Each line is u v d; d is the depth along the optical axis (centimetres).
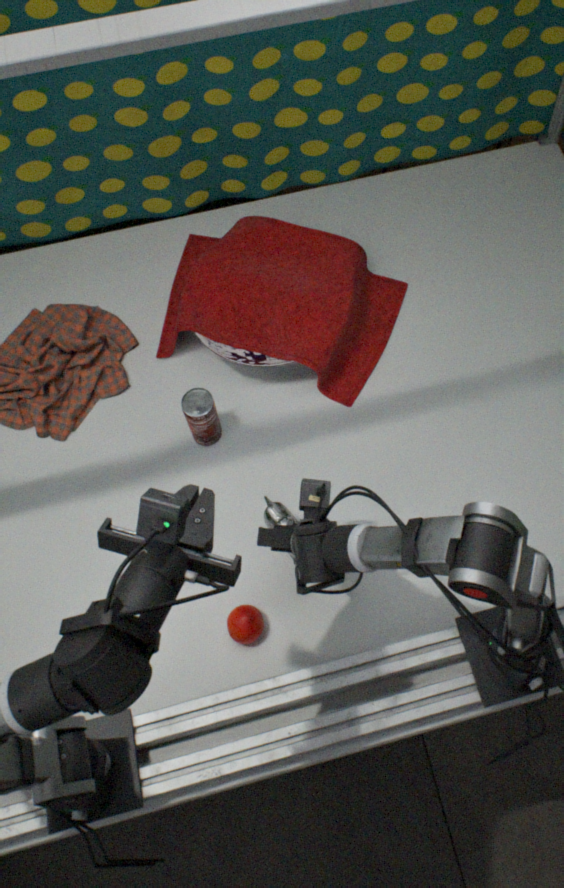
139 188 168.4
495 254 169.7
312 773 188.7
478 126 177.8
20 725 76.5
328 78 156.0
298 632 133.0
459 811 184.4
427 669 129.8
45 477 147.1
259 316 155.6
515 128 183.7
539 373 155.7
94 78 144.3
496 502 143.2
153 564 83.2
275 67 152.3
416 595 135.6
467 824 183.1
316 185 196.6
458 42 157.0
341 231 173.4
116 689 74.9
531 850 180.4
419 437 149.6
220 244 160.7
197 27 72.9
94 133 154.6
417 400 153.3
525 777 187.5
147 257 170.9
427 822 183.4
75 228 173.2
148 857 181.1
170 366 157.9
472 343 159.2
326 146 170.6
